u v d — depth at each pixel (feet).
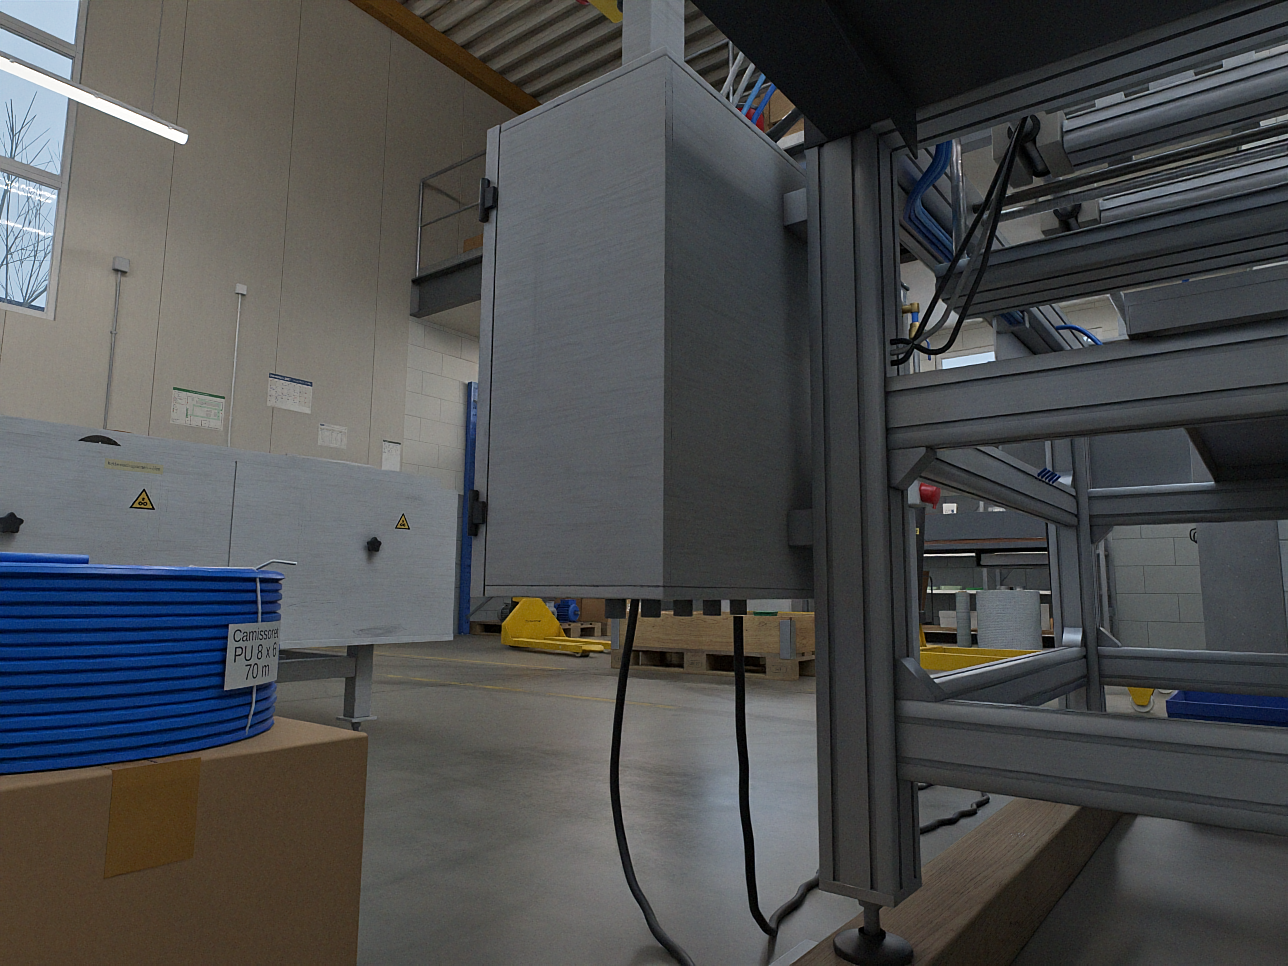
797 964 2.721
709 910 4.044
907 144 2.836
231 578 1.900
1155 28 2.495
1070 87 2.778
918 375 2.885
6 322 19.251
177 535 6.801
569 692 12.739
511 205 3.051
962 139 17.663
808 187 3.162
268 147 24.758
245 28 24.461
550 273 2.884
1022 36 2.537
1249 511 5.417
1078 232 3.113
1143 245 2.974
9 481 5.925
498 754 7.853
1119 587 25.194
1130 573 25.059
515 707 11.038
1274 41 2.687
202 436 22.594
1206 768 2.270
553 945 3.627
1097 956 3.570
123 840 1.599
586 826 5.471
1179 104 3.419
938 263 4.263
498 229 3.080
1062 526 6.008
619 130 2.759
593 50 31.060
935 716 2.722
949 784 2.671
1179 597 24.241
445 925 3.832
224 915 1.738
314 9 26.354
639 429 2.564
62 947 1.510
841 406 2.978
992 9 2.422
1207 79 3.368
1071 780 2.476
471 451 29.728
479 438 3.014
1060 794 2.477
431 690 12.821
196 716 1.791
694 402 2.652
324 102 26.389
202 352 22.762
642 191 2.667
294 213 25.271
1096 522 5.936
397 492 8.538
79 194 20.655
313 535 7.760
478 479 2.992
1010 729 2.594
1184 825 5.636
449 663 17.599
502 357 2.987
